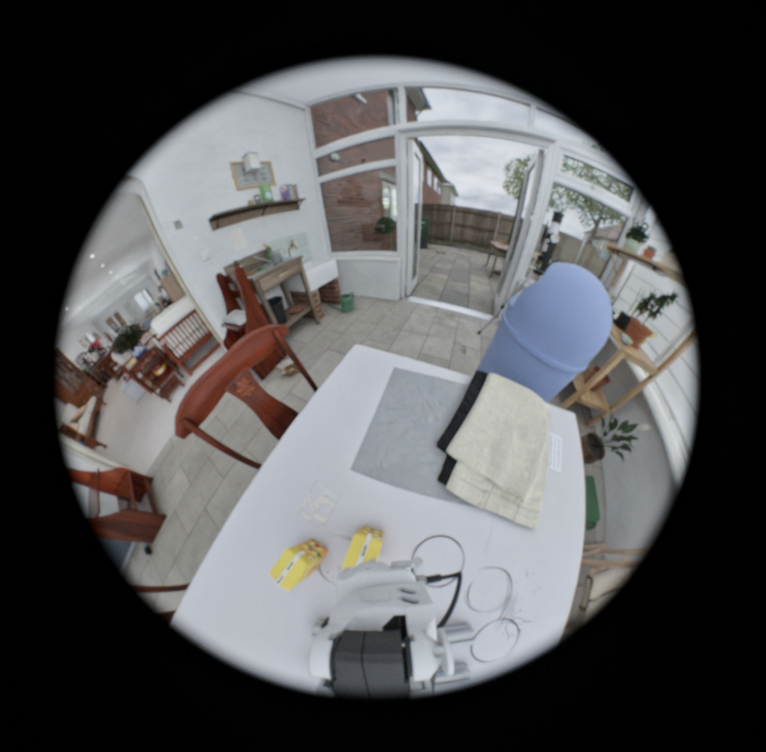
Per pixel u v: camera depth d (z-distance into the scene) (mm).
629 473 396
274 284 1288
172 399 1410
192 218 650
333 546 231
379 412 413
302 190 1369
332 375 502
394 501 284
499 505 240
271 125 555
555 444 300
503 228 4436
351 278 2337
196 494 778
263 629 97
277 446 365
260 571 183
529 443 297
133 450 904
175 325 1301
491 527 225
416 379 471
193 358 1938
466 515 250
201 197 606
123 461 781
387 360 527
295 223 1563
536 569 144
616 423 503
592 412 943
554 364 446
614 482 489
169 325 1242
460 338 1699
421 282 2803
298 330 2003
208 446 1046
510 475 262
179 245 677
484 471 282
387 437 371
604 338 303
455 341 1669
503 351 642
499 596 132
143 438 1026
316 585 179
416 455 339
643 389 419
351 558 155
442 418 389
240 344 399
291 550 160
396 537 240
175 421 262
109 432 996
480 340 1667
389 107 1299
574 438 296
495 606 121
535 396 347
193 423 302
